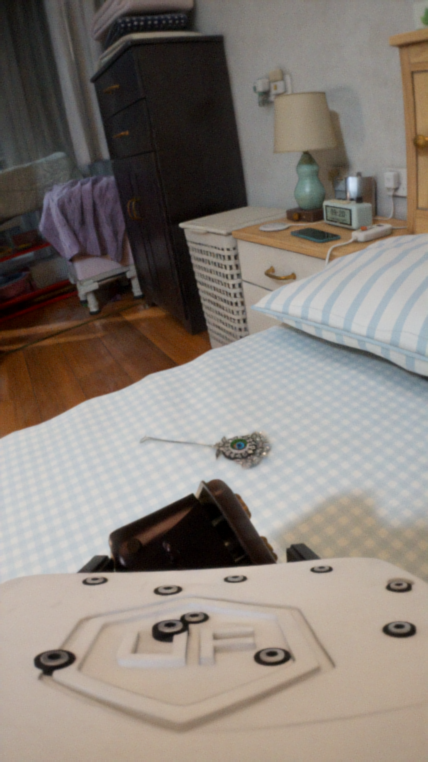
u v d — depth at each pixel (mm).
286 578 78
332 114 1153
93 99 1924
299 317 548
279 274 1128
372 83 969
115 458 453
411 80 699
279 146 1103
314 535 322
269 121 1423
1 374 1937
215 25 1399
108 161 3134
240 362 591
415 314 425
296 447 419
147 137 1473
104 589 76
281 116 1053
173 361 1744
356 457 389
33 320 2565
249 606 64
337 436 421
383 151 1057
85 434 498
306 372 538
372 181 1102
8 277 2822
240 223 1322
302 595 67
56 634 54
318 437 426
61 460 463
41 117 2653
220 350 630
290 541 320
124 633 57
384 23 829
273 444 430
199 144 1565
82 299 2656
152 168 1549
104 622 59
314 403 479
